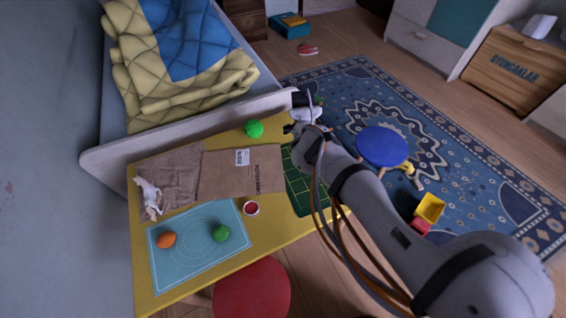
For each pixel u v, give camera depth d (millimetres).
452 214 1205
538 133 1573
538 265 201
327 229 312
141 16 1121
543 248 1095
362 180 319
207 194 720
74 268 646
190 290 561
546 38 1500
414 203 1247
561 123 1437
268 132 893
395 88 1891
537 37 1463
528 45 1481
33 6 951
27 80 753
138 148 879
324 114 1701
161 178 764
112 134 951
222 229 621
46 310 524
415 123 1633
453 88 1899
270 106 1035
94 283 696
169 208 697
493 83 1749
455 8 1675
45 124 756
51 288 557
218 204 702
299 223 665
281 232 649
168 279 575
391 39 2288
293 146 506
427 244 223
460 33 1706
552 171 1377
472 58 1852
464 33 1682
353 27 2635
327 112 1715
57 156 753
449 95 1842
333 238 303
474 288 184
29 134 675
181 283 571
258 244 629
